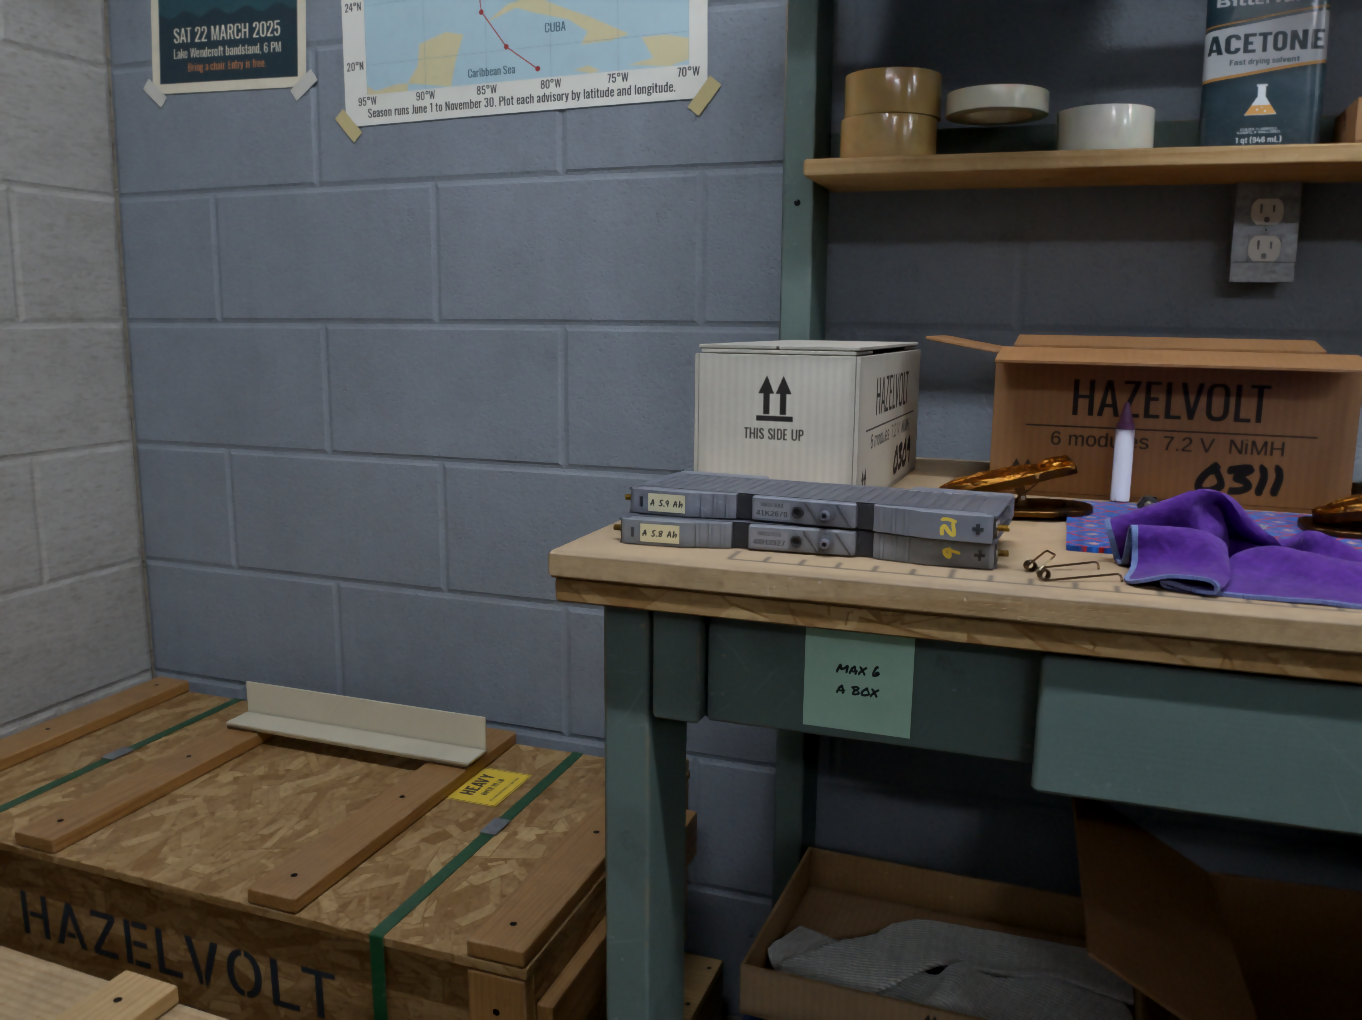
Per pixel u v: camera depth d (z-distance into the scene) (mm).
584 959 1089
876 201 1310
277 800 1334
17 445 1575
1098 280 1239
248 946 1131
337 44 1531
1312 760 620
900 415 1087
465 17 1452
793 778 1341
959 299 1295
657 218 1408
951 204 1281
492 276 1504
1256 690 624
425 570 1623
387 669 1678
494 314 1512
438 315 1546
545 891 1095
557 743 1594
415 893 1119
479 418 1548
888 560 737
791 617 708
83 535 1699
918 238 1300
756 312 1384
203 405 1718
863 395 910
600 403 1479
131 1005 895
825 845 1474
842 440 908
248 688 1547
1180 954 887
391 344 1578
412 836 1247
